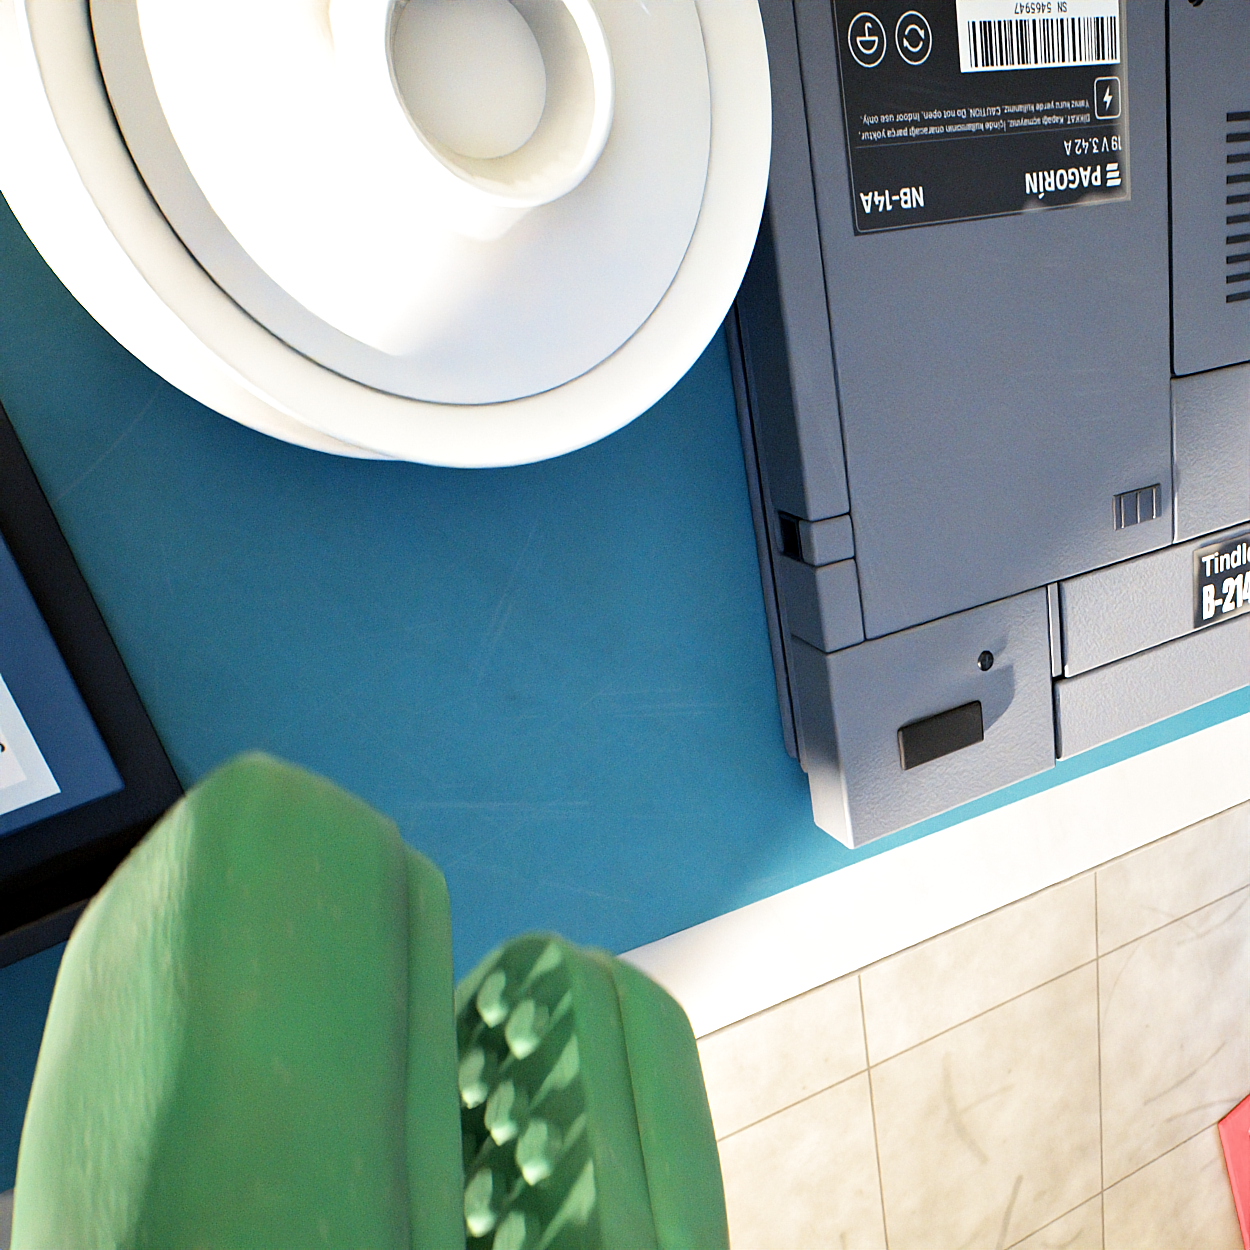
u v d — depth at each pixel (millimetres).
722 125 225
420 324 200
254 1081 55
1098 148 312
